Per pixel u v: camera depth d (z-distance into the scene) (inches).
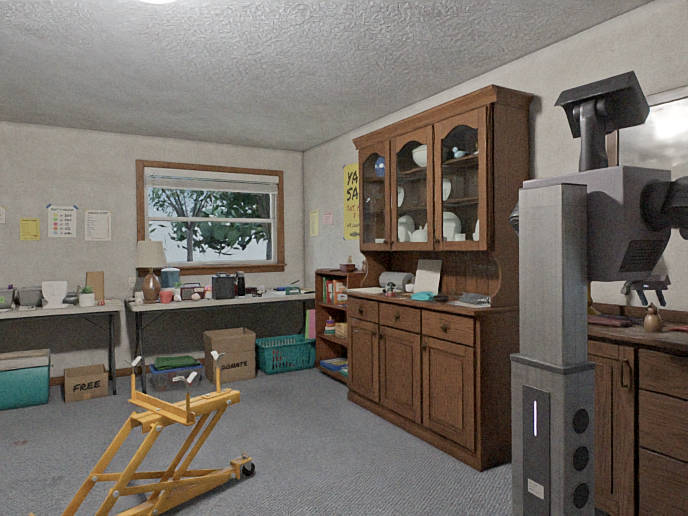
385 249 132.00
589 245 44.58
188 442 87.48
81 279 166.22
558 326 42.99
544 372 43.74
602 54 90.63
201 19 87.30
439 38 96.43
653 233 43.62
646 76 83.76
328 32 93.17
